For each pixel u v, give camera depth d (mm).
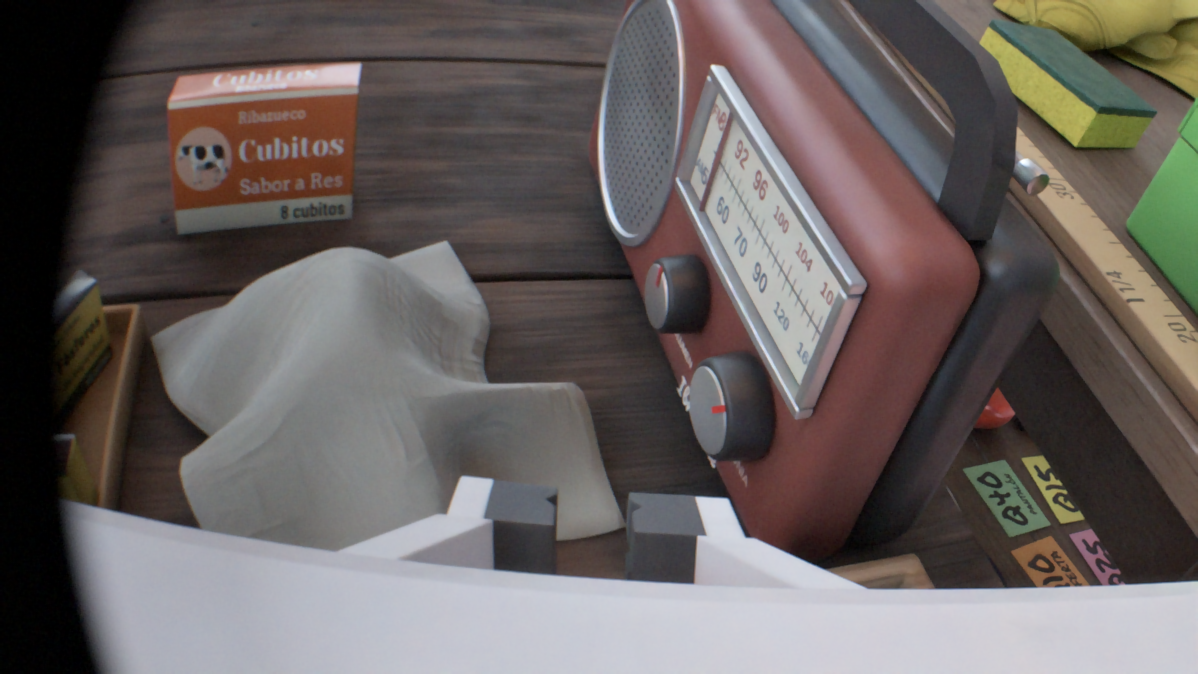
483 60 421
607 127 355
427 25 416
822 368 229
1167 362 369
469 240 323
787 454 254
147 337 196
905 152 260
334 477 198
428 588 57
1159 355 372
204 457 172
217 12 322
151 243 217
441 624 53
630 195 334
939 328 230
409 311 242
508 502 98
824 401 238
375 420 201
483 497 97
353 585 52
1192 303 430
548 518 97
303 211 273
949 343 241
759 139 241
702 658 61
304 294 208
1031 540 1000
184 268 224
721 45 269
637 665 57
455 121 371
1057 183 440
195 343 199
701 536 104
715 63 271
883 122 268
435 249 307
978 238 236
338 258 213
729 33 269
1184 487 353
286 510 186
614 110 347
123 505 157
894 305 217
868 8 257
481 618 56
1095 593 90
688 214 280
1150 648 79
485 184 352
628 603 65
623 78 337
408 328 237
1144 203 452
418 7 425
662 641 61
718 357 257
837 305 217
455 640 52
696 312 280
